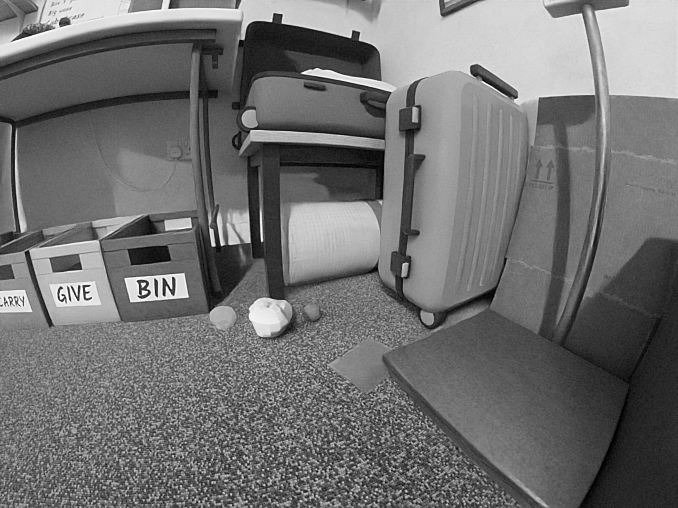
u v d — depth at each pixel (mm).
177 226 984
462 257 468
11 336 244
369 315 579
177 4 370
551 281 434
